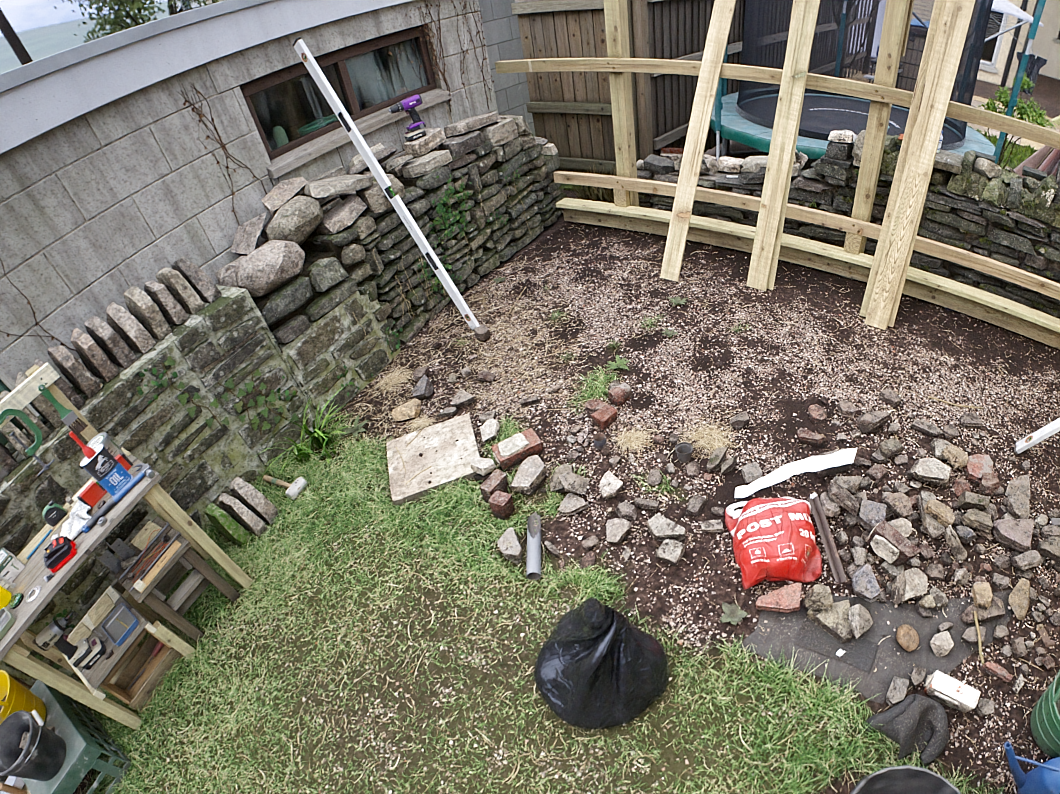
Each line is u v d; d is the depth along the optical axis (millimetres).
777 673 1878
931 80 2049
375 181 2387
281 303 2115
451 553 2180
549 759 1765
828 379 2742
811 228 3345
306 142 2196
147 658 1891
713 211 3519
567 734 1809
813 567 2125
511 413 2611
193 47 1448
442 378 2778
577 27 3073
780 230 2935
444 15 2373
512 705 1857
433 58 2490
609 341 2902
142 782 1626
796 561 2035
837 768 1737
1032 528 2166
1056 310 3015
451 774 1724
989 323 3113
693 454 2447
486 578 2116
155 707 1772
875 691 1881
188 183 1774
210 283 1871
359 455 2435
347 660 1926
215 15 1432
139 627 1654
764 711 1856
